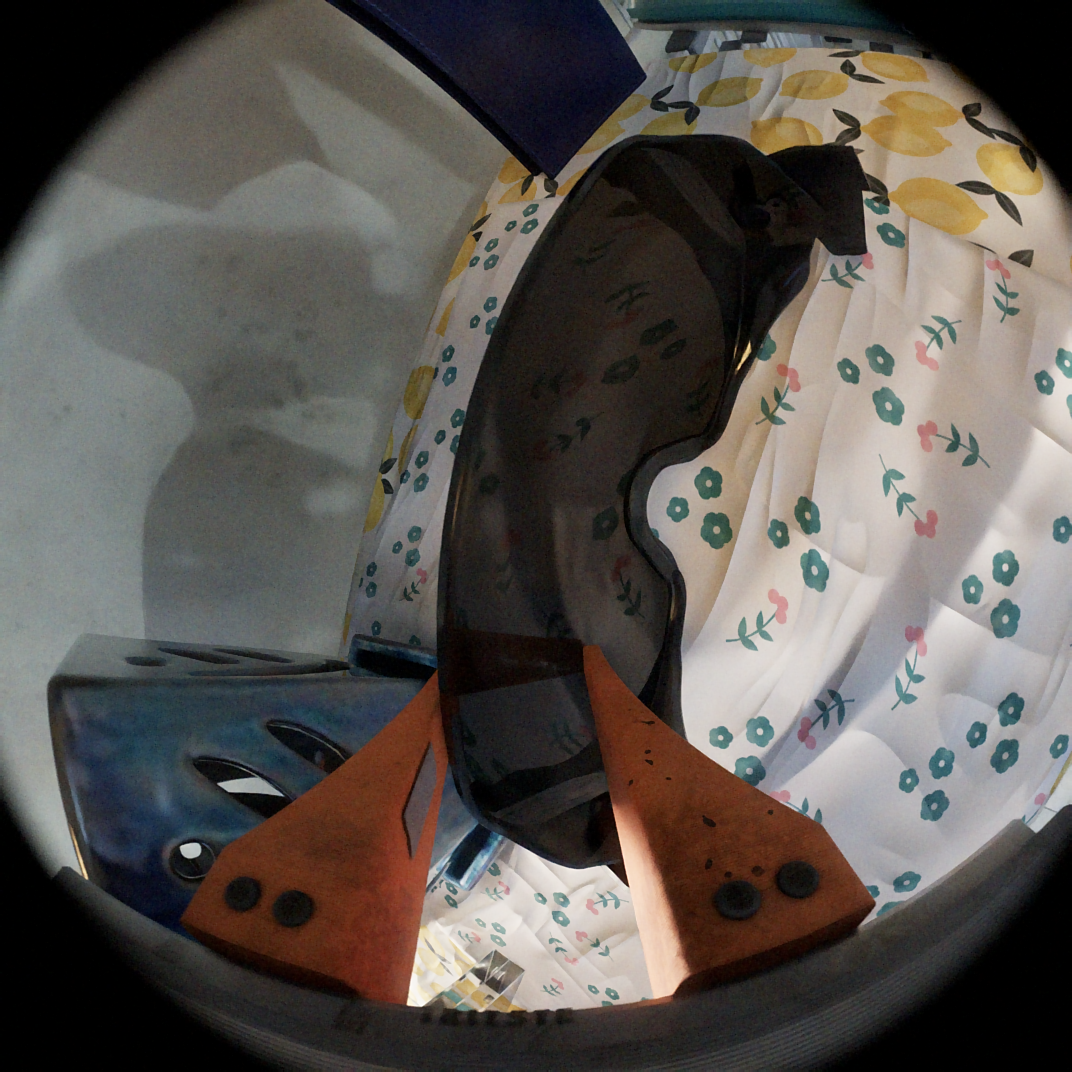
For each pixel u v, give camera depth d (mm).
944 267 73
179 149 92
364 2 56
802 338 102
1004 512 67
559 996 125
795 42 442
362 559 221
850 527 94
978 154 55
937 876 59
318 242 178
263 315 174
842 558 95
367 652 193
